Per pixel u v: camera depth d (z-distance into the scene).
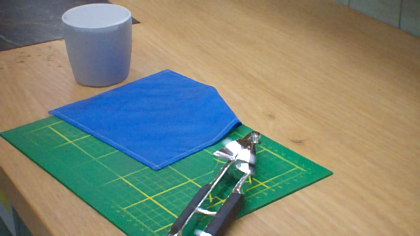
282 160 0.877
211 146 0.907
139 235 0.760
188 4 1.330
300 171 0.857
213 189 0.799
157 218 0.784
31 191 0.837
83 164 0.877
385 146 0.907
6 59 1.140
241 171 0.822
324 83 1.054
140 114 0.975
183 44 1.179
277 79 1.068
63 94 1.038
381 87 1.041
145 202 0.809
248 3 1.329
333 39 1.186
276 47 1.164
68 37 1.030
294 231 0.767
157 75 1.080
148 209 0.798
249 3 1.329
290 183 0.836
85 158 0.888
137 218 0.785
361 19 1.255
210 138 0.918
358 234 0.762
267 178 0.845
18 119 0.979
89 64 1.033
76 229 0.776
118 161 0.881
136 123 0.955
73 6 1.324
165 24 1.251
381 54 1.134
